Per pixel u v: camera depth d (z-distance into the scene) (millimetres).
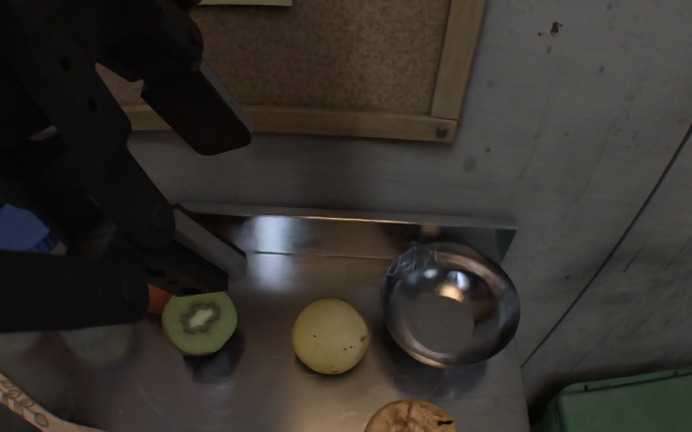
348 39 255
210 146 152
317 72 273
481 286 375
